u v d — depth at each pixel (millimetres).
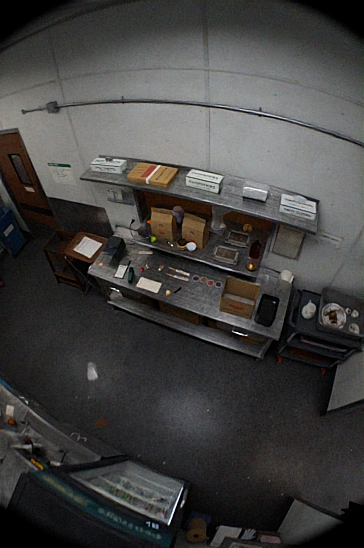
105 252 2592
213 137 1616
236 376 2776
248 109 1336
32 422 1710
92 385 2773
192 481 2119
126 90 1508
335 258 1978
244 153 1624
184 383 2768
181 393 2705
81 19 1036
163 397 2686
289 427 2376
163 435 2439
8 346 3044
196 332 2854
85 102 1655
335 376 2492
